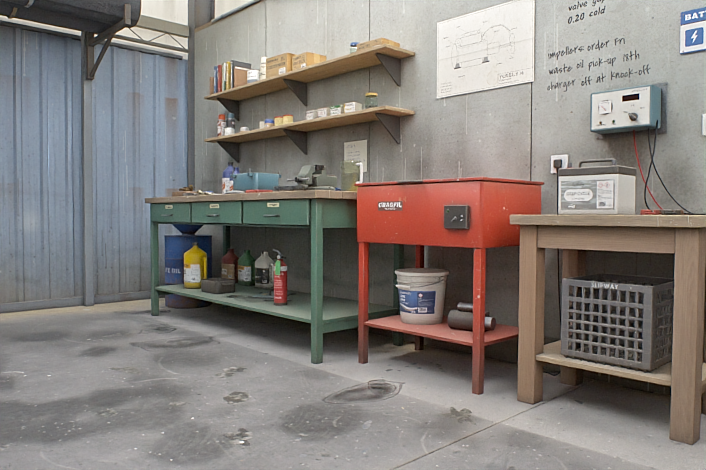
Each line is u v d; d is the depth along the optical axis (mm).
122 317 4261
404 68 3425
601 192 2205
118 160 5045
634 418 2157
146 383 2593
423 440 1950
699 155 2301
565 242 2213
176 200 3947
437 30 3236
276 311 3236
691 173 2324
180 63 5430
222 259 4614
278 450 1861
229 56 4815
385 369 2856
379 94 3577
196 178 5258
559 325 2753
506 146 2941
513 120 2908
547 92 2772
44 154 4619
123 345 3346
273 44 4365
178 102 5398
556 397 2424
